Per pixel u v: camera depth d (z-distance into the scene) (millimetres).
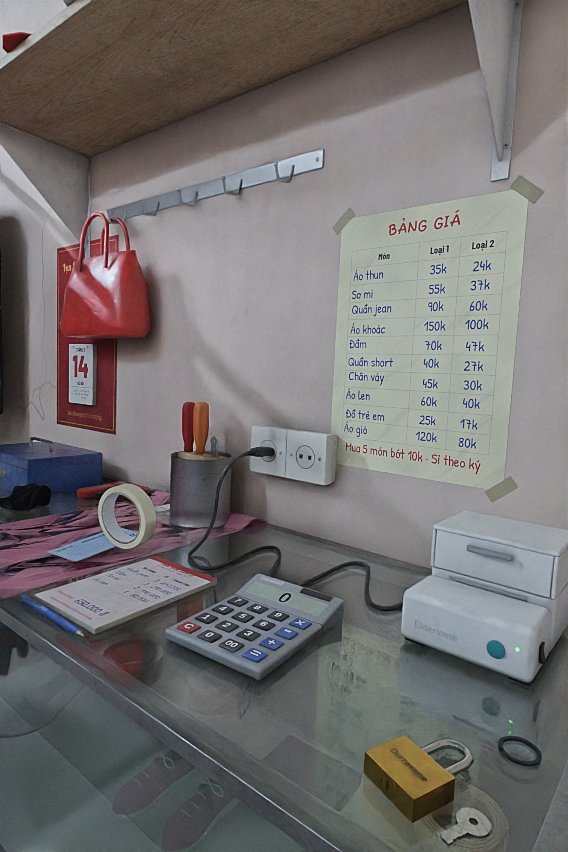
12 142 1219
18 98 1076
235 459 908
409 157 814
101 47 892
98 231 1356
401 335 836
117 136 1232
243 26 821
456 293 777
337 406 918
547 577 558
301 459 929
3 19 1627
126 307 1152
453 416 789
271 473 974
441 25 773
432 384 807
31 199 1569
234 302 1063
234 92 1016
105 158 1321
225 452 1100
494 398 750
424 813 353
